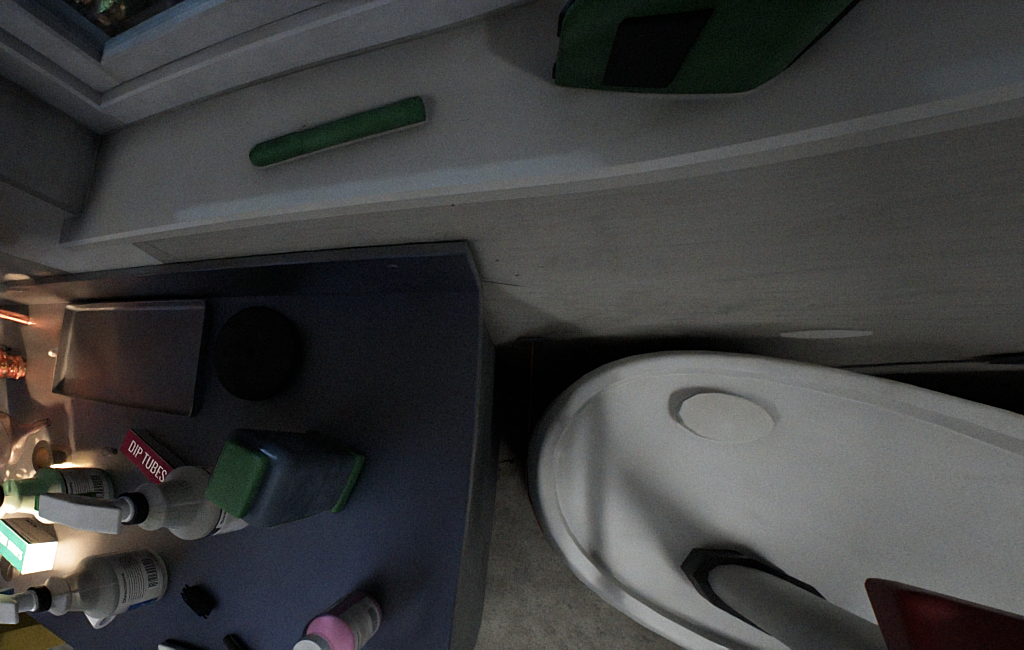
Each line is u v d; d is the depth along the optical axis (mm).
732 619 491
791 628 371
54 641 1354
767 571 461
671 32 179
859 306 427
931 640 277
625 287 449
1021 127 225
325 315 631
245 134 391
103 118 491
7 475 1026
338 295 624
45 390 992
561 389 1084
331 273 543
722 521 503
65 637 816
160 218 436
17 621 494
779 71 187
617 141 219
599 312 545
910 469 458
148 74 429
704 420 513
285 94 372
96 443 862
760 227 309
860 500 466
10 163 444
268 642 578
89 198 515
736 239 327
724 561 475
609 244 363
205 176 411
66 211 515
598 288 466
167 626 683
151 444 741
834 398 482
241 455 411
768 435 497
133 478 789
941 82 174
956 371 599
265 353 647
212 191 402
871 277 369
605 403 583
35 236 620
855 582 461
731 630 490
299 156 352
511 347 844
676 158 204
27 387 1037
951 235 307
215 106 421
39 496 476
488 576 1101
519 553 1068
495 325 704
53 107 479
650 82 202
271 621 583
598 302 510
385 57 318
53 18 379
